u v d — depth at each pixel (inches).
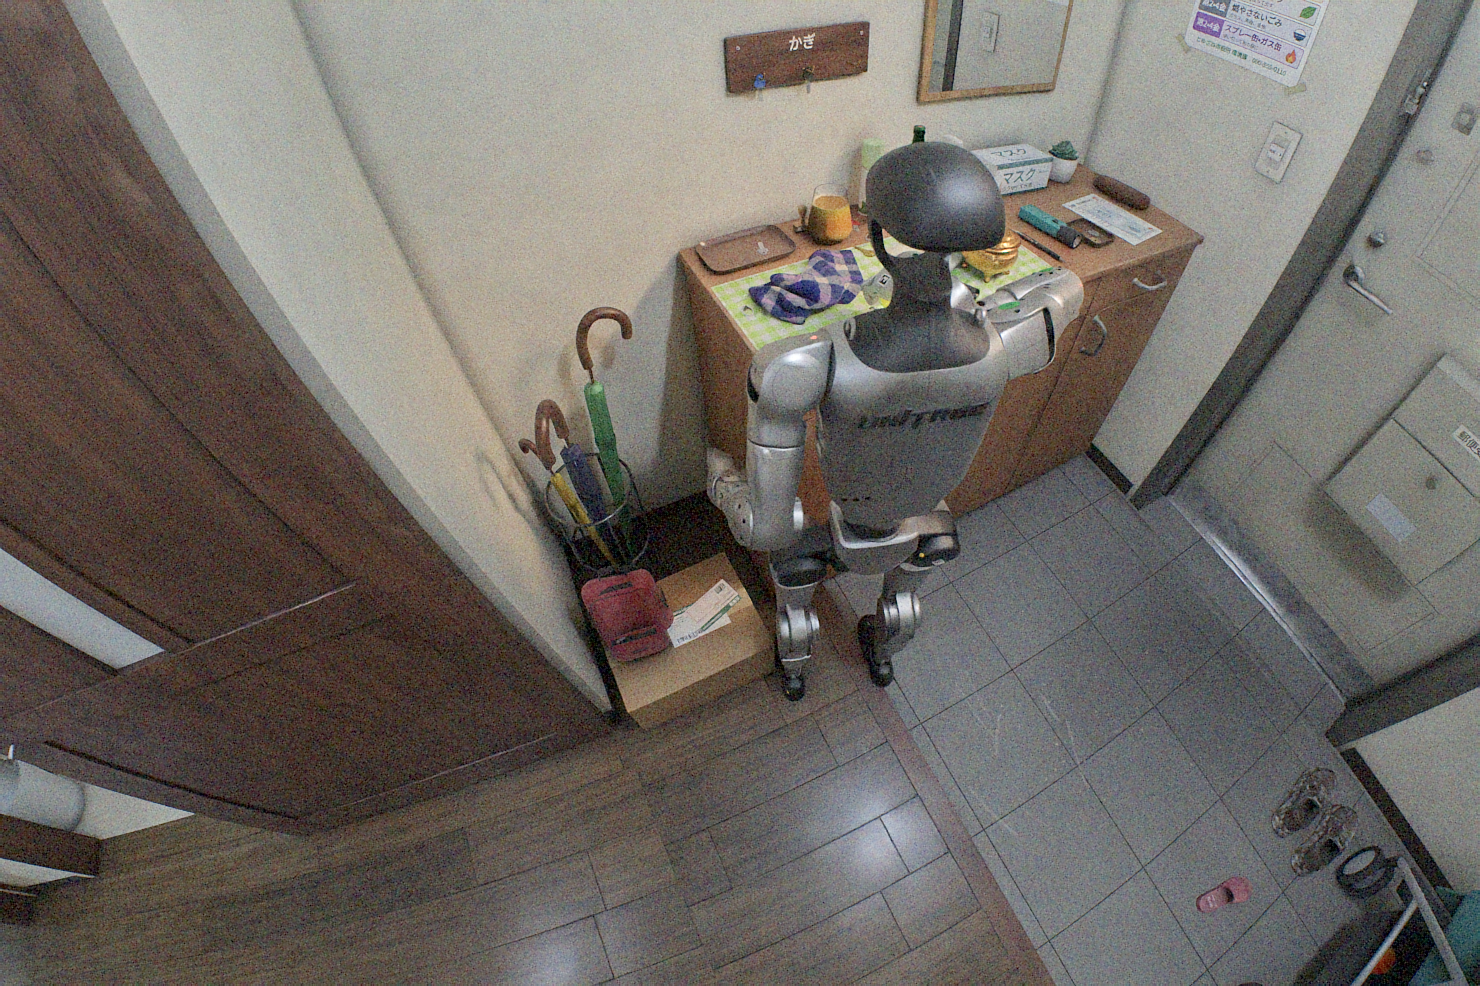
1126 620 57.15
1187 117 42.14
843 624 60.50
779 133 41.29
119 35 9.00
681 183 41.31
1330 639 47.67
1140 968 35.44
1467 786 28.95
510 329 44.16
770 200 45.44
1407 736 35.23
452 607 29.31
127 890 40.48
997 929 39.95
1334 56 27.80
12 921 33.13
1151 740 48.50
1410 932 25.11
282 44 20.52
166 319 13.33
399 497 24.57
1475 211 25.17
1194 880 39.21
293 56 21.81
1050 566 62.56
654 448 61.45
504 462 49.38
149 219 11.38
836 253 43.01
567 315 45.54
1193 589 58.29
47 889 38.35
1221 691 50.23
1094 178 51.77
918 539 35.46
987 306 28.15
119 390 13.95
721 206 44.10
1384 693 40.28
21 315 10.78
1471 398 27.66
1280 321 42.24
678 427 60.66
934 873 43.91
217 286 13.86
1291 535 50.69
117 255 11.43
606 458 51.58
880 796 48.93
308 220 20.52
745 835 47.65
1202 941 35.57
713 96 37.24
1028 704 52.87
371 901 43.41
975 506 64.86
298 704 30.24
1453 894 22.85
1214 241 44.93
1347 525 43.78
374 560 24.36
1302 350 44.23
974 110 45.99
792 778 50.76
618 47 32.37
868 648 56.95
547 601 45.23
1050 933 39.02
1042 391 51.51
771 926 42.32
